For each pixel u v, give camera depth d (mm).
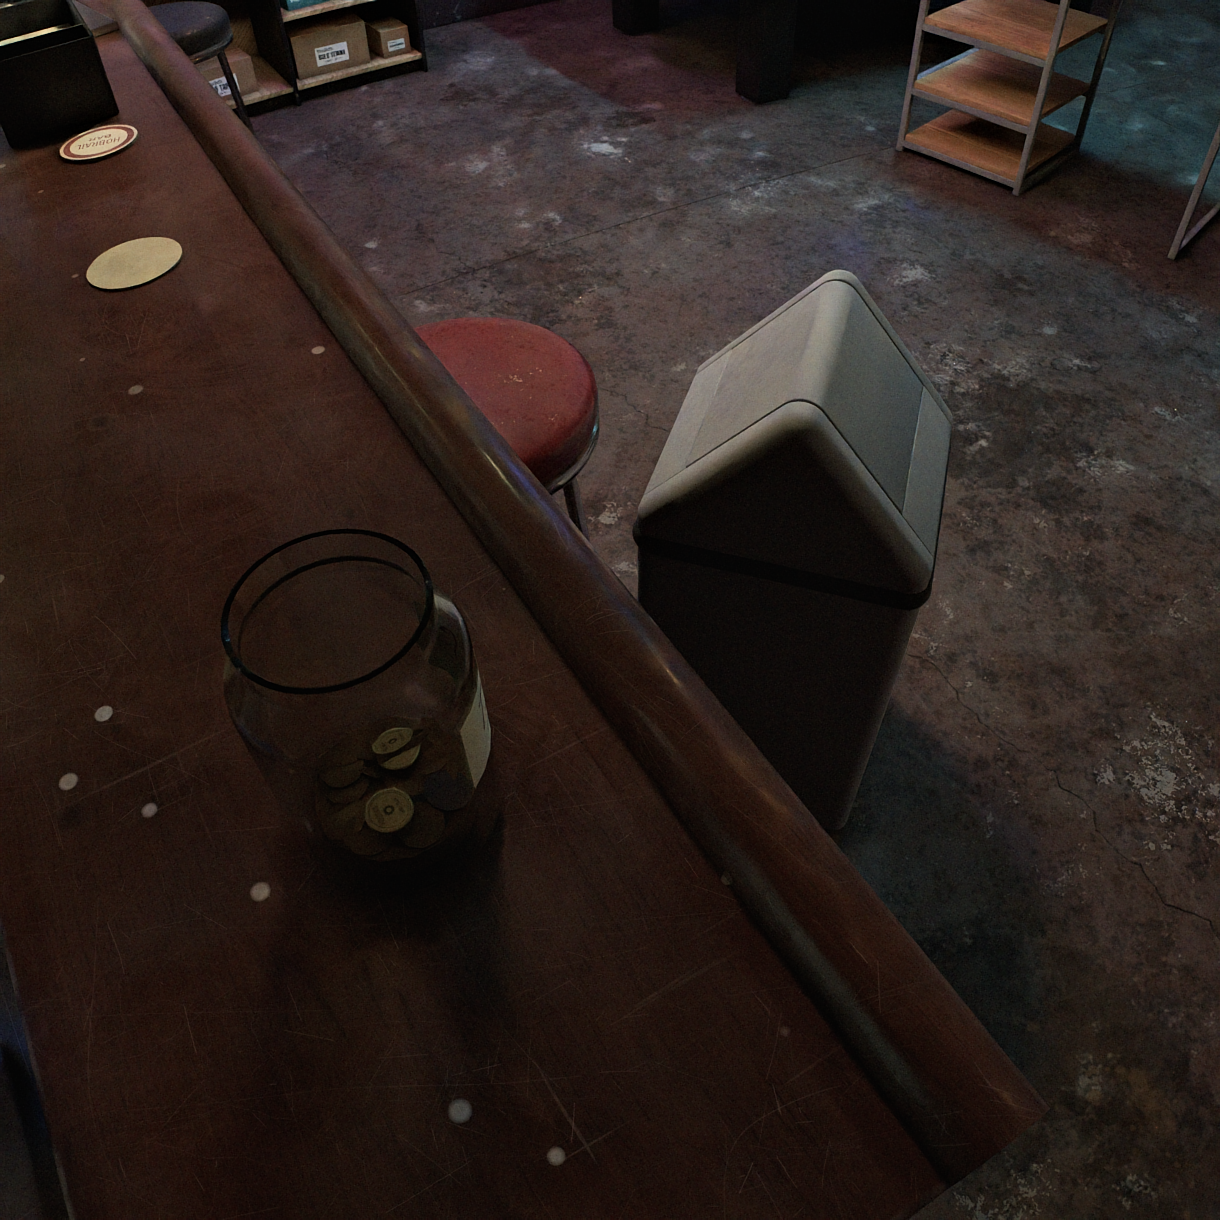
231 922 485
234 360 791
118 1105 425
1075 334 2608
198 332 820
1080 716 1816
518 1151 415
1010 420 2370
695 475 1182
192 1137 417
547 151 3344
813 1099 426
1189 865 1611
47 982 463
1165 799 1696
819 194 3114
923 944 1546
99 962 470
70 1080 432
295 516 671
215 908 490
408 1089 433
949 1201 1297
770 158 3285
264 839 515
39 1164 429
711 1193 402
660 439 2337
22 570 645
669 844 511
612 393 2452
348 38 3667
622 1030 449
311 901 492
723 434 1188
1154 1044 1422
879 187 3148
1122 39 4158
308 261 852
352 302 799
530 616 610
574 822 520
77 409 758
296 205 915
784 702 1438
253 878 501
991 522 2146
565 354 1316
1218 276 2819
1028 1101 404
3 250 937
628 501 2205
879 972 441
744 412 1180
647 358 2543
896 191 3131
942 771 1750
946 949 1539
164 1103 427
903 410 1250
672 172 3221
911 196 3109
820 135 3408
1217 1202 1271
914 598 1197
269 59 3797
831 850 487
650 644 567
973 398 2426
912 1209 395
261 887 497
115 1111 424
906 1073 418
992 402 2415
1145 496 2195
